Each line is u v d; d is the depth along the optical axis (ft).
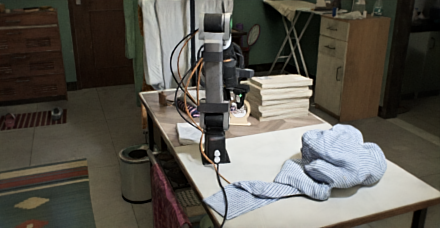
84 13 14.077
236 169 4.097
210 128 4.163
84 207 7.842
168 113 5.553
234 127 5.097
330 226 3.238
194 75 7.060
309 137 3.746
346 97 11.740
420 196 3.637
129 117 12.286
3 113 12.592
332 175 3.516
